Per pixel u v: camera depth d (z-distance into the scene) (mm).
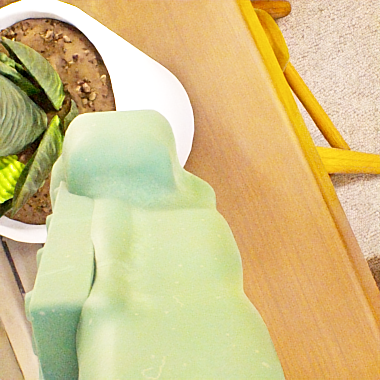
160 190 74
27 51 136
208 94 202
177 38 206
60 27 158
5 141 134
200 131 204
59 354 53
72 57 153
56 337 53
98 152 73
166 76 188
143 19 212
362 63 878
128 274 59
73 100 154
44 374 54
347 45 886
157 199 73
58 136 148
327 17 897
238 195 199
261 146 195
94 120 77
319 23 903
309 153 193
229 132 200
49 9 156
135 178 73
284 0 911
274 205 194
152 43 211
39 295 53
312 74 913
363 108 881
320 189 188
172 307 52
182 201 74
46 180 159
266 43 207
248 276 199
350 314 185
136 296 54
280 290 195
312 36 909
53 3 155
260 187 196
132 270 59
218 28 199
